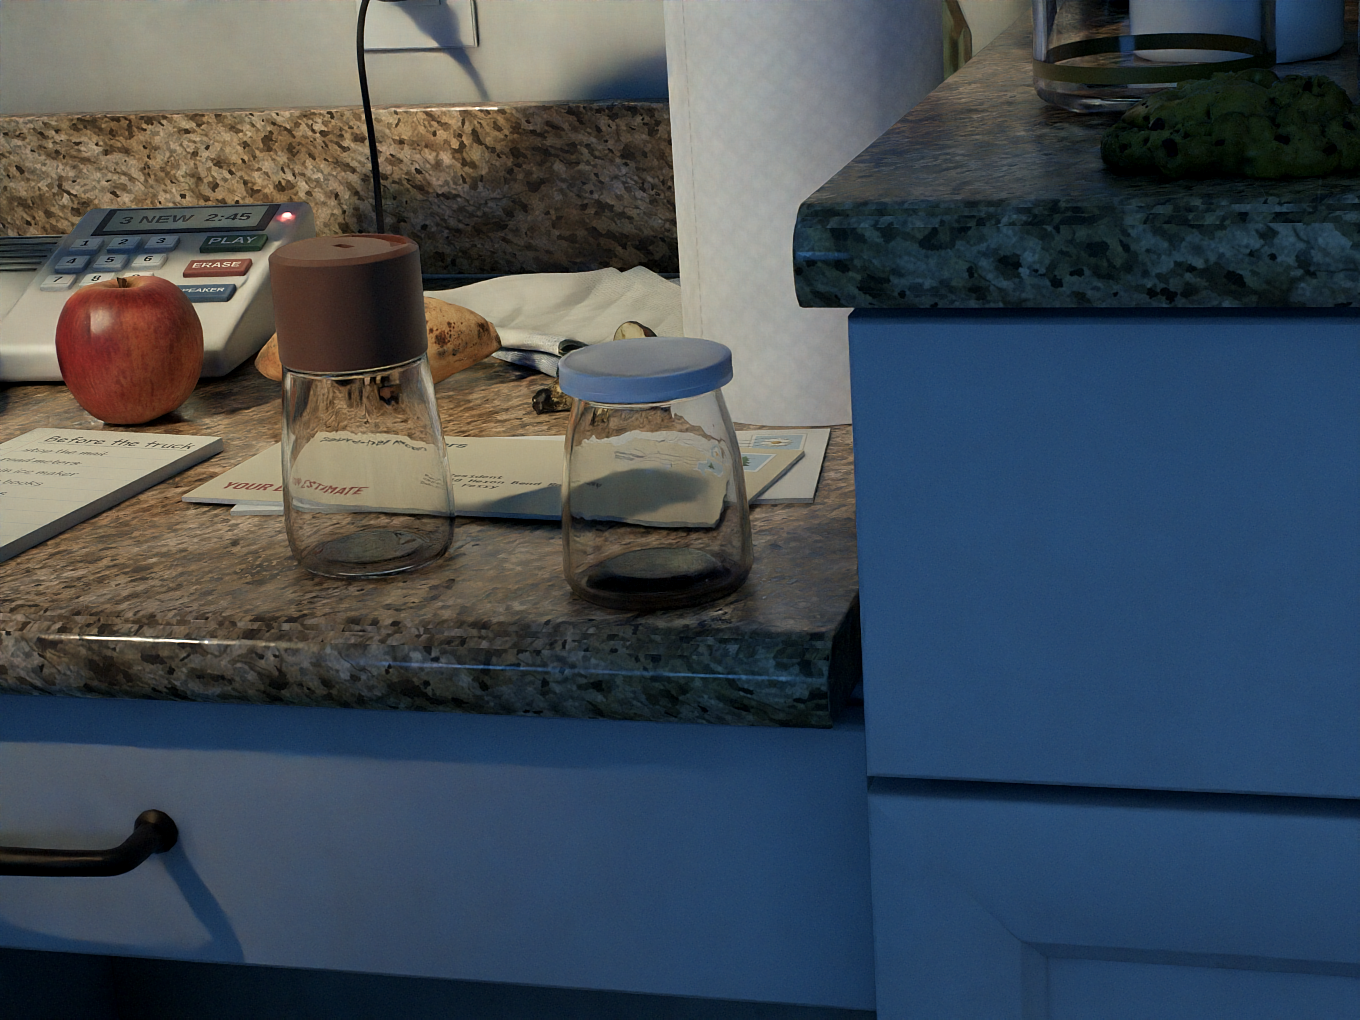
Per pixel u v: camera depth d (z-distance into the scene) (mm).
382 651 913
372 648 915
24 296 1348
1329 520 794
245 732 959
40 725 982
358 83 1511
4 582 991
